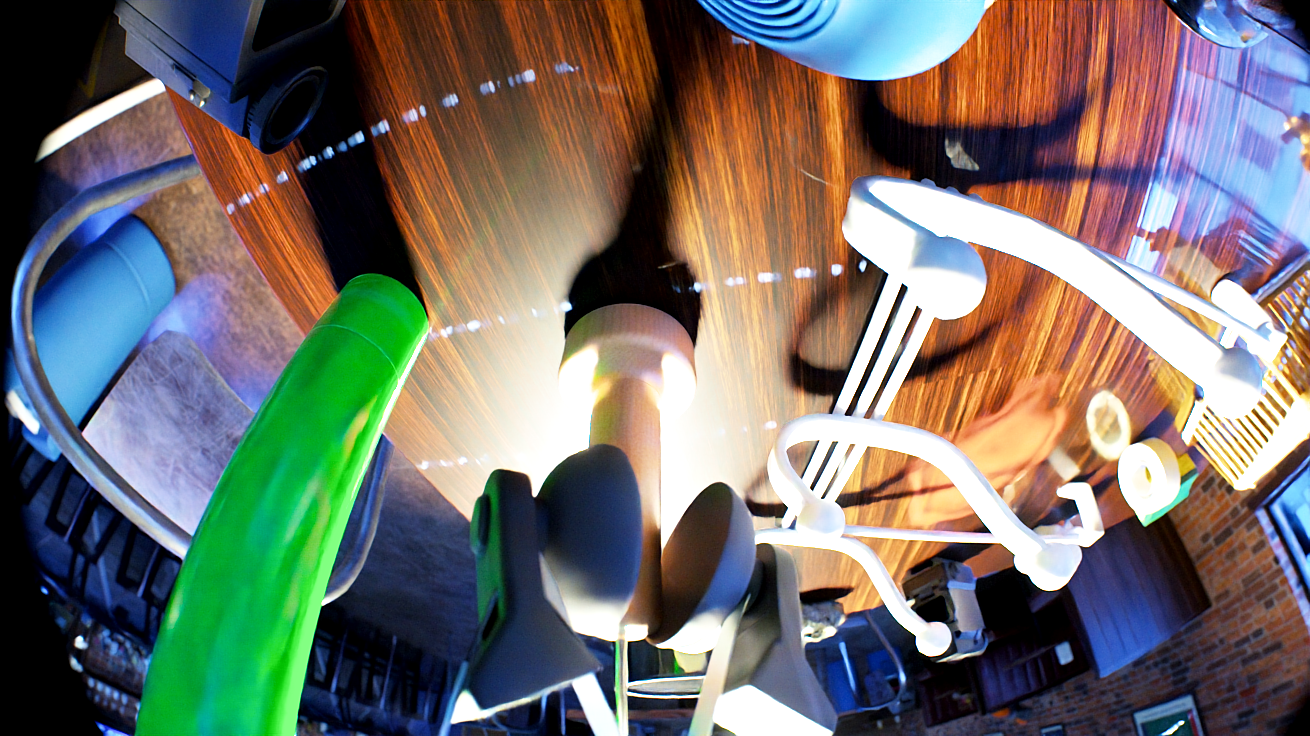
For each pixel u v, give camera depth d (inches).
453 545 74.07
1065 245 4.23
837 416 6.94
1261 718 32.36
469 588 89.64
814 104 4.19
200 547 2.14
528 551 2.65
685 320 6.06
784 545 11.05
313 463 3.27
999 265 5.67
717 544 4.33
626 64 3.81
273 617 2.31
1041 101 3.98
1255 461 6.77
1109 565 82.24
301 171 3.92
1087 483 11.37
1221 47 2.72
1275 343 4.50
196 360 10.43
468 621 108.96
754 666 2.80
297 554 2.78
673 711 48.79
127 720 56.35
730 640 3.23
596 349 5.31
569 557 2.94
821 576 12.97
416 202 4.52
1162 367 7.70
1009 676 117.04
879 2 2.00
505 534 2.67
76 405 16.98
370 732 124.81
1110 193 4.77
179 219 26.97
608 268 5.43
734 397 7.13
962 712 163.12
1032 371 7.30
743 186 4.83
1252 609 48.27
